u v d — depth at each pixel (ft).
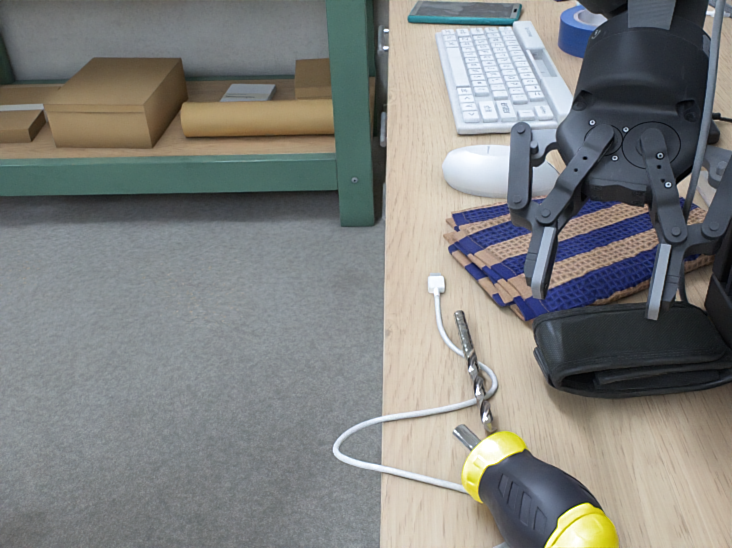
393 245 2.218
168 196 7.612
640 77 1.499
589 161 1.529
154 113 6.972
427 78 3.232
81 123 6.872
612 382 1.637
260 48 8.197
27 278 6.552
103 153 6.901
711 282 1.829
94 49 8.252
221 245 6.860
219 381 5.435
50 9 8.039
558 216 1.530
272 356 5.629
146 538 4.411
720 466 1.536
